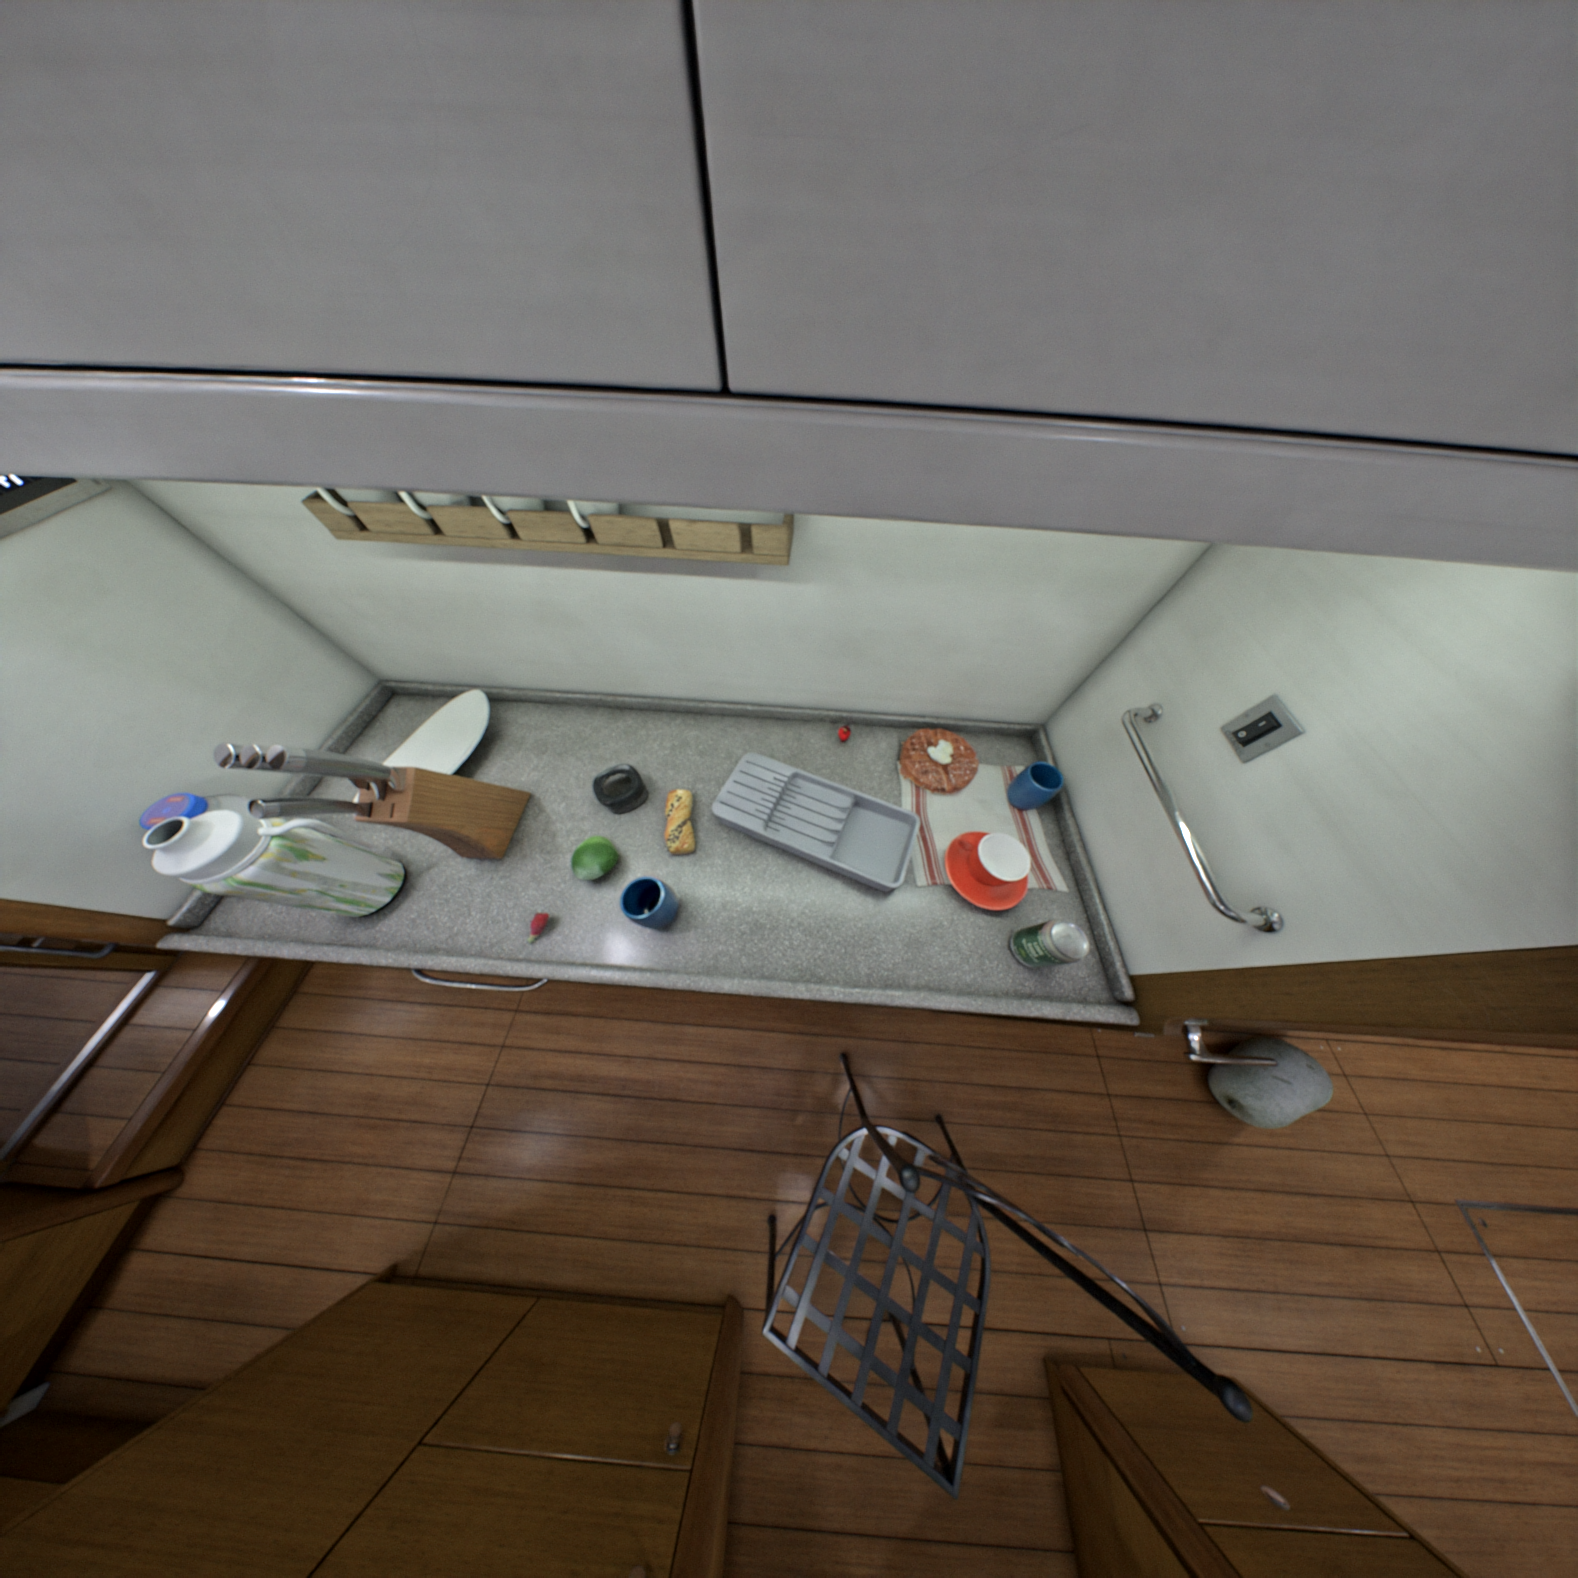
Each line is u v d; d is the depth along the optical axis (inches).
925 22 4.55
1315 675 15.58
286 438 8.58
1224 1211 45.11
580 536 18.69
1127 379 7.09
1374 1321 40.98
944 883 27.03
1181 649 21.40
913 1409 37.23
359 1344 31.76
